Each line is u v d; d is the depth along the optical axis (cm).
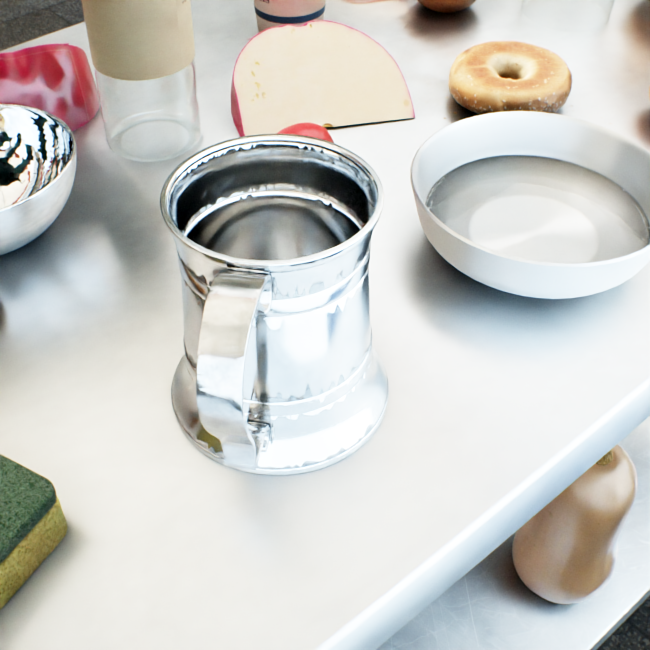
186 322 41.0
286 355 38.8
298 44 63.4
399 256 54.1
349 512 41.1
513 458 43.2
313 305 37.3
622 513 87.1
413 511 41.1
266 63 63.1
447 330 49.5
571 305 50.9
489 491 41.8
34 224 50.6
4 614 37.4
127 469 42.9
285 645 36.4
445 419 45.0
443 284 52.2
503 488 42.0
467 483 42.2
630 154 53.9
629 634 141.5
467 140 56.0
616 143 54.5
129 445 43.9
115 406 45.7
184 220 40.2
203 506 41.3
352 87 64.2
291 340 38.3
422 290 51.9
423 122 64.9
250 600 37.9
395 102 64.8
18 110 56.1
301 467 42.3
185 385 44.2
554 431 44.4
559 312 50.5
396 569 38.9
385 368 47.5
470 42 73.8
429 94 67.7
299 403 40.6
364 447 43.7
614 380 46.8
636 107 66.5
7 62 60.9
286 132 53.7
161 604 37.8
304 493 41.8
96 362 47.9
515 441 43.9
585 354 48.2
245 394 40.4
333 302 37.8
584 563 92.1
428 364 47.7
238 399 33.0
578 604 99.2
